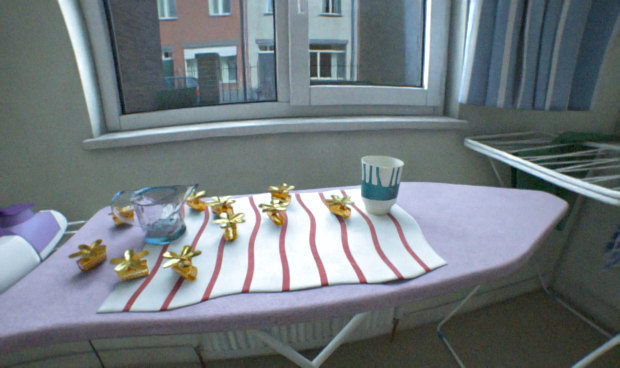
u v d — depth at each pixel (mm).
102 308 310
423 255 426
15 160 725
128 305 319
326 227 515
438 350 1191
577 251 1350
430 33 896
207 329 318
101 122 794
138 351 1066
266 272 396
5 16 611
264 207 525
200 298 342
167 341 1086
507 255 413
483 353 1145
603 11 742
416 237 475
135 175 821
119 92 819
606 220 1211
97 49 736
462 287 382
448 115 1017
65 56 659
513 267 403
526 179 927
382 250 443
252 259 425
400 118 935
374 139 935
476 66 786
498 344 1180
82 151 758
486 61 776
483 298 1379
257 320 327
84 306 313
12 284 359
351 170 960
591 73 777
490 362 1097
